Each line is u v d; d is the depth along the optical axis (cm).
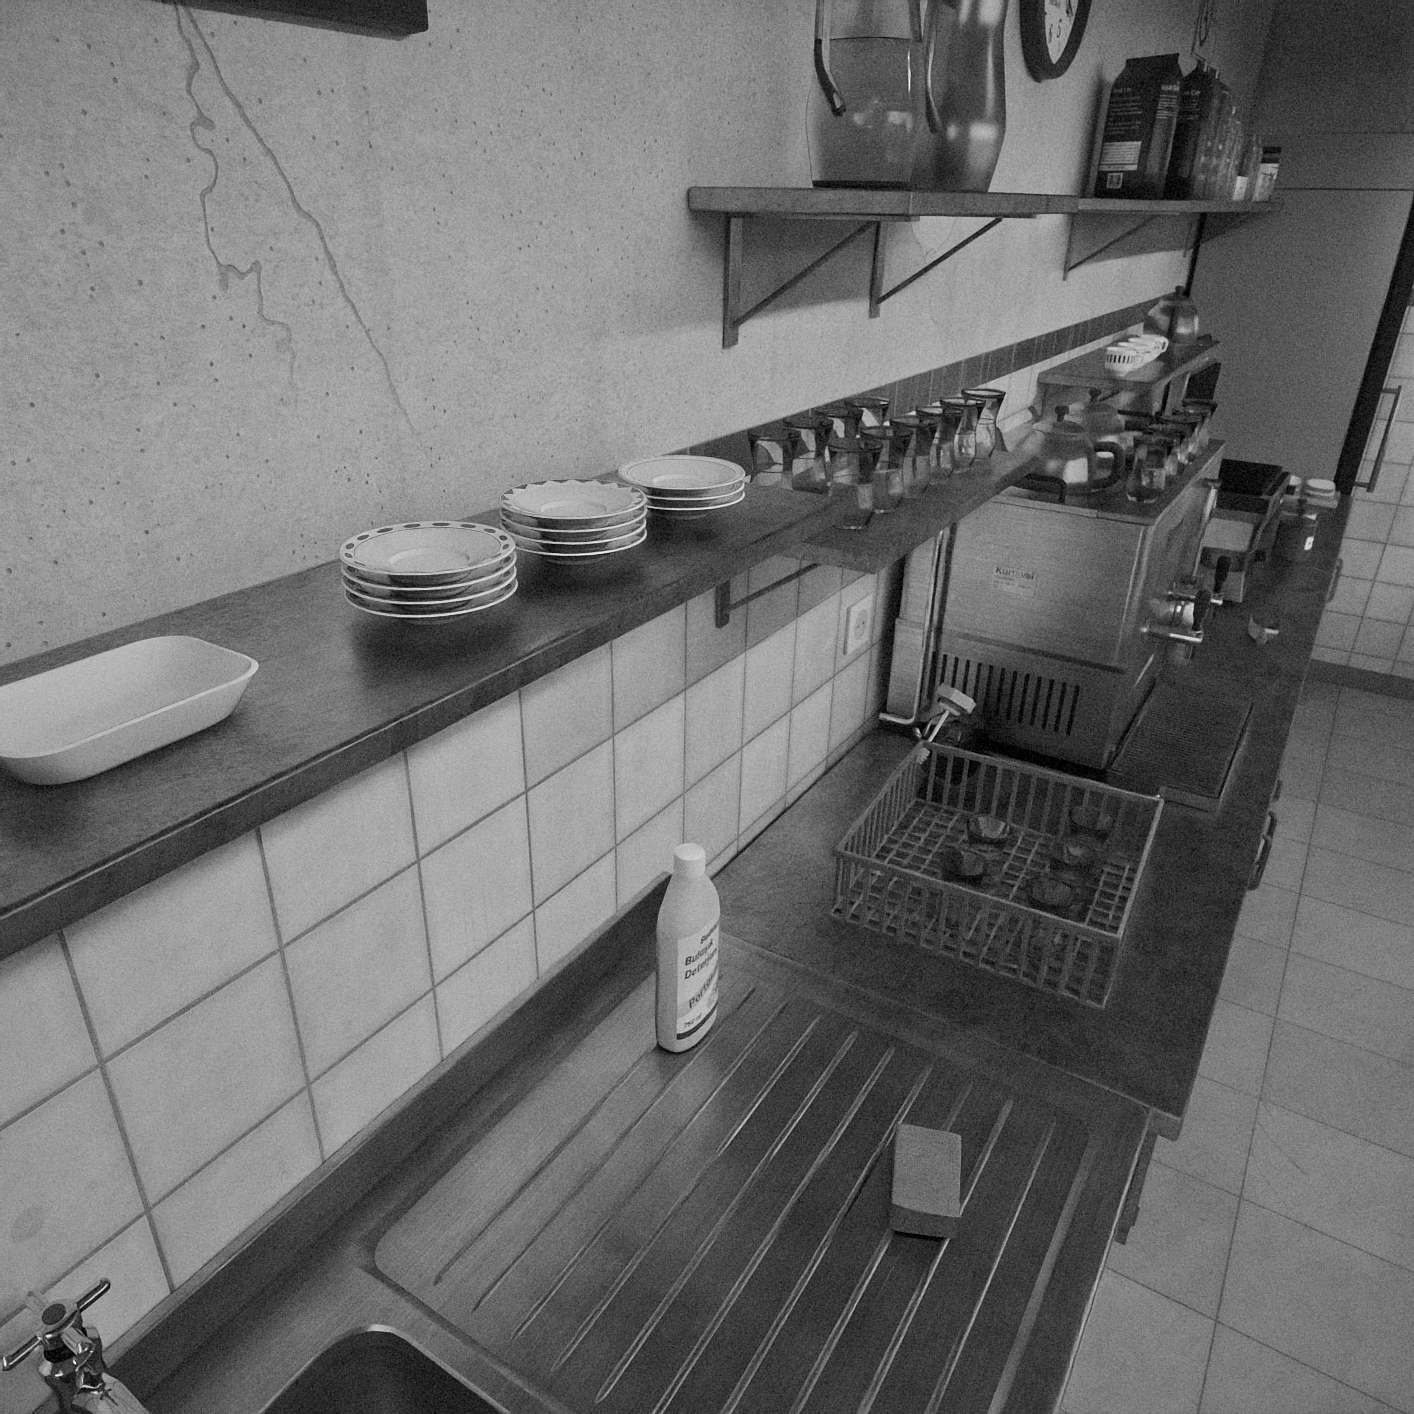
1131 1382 172.8
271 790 49.5
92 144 57.9
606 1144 105.1
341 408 76.2
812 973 127.6
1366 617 411.5
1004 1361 86.0
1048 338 226.9
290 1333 86.6
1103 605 159.8
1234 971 265.9
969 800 165.1
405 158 75.5
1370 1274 190.9
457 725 95.7
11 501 59.0
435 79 76.0
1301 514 276.3
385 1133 99.0
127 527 65.0
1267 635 226.5
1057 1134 107.1
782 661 152.3
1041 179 196.3
